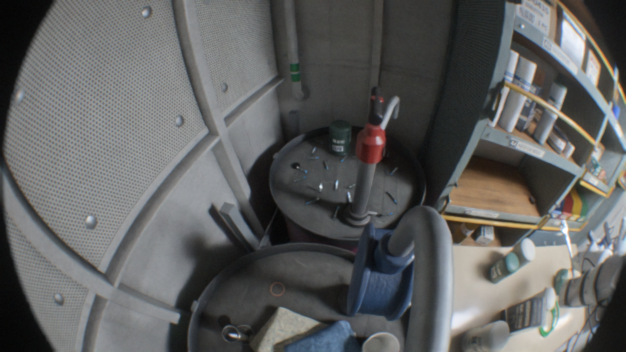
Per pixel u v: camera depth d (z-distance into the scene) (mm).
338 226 609
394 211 635
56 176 105
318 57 797
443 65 651
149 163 345
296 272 507
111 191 245
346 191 708
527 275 470
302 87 920
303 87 921
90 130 177
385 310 188
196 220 566
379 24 586
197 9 329
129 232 300
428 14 518
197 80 414
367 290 189
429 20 535
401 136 975
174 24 288
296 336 355
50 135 81
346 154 840
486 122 400
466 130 498
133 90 257
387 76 778
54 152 97
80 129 152
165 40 287
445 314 67
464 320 447
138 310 247
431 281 81
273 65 826
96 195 206
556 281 335
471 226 779
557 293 289
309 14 654
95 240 195
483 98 369
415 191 691
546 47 161
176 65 350
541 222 518
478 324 415
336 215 638
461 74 512
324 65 817
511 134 409
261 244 783
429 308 72
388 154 833
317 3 610
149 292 346
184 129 439
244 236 653
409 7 525
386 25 614
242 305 432
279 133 1121
